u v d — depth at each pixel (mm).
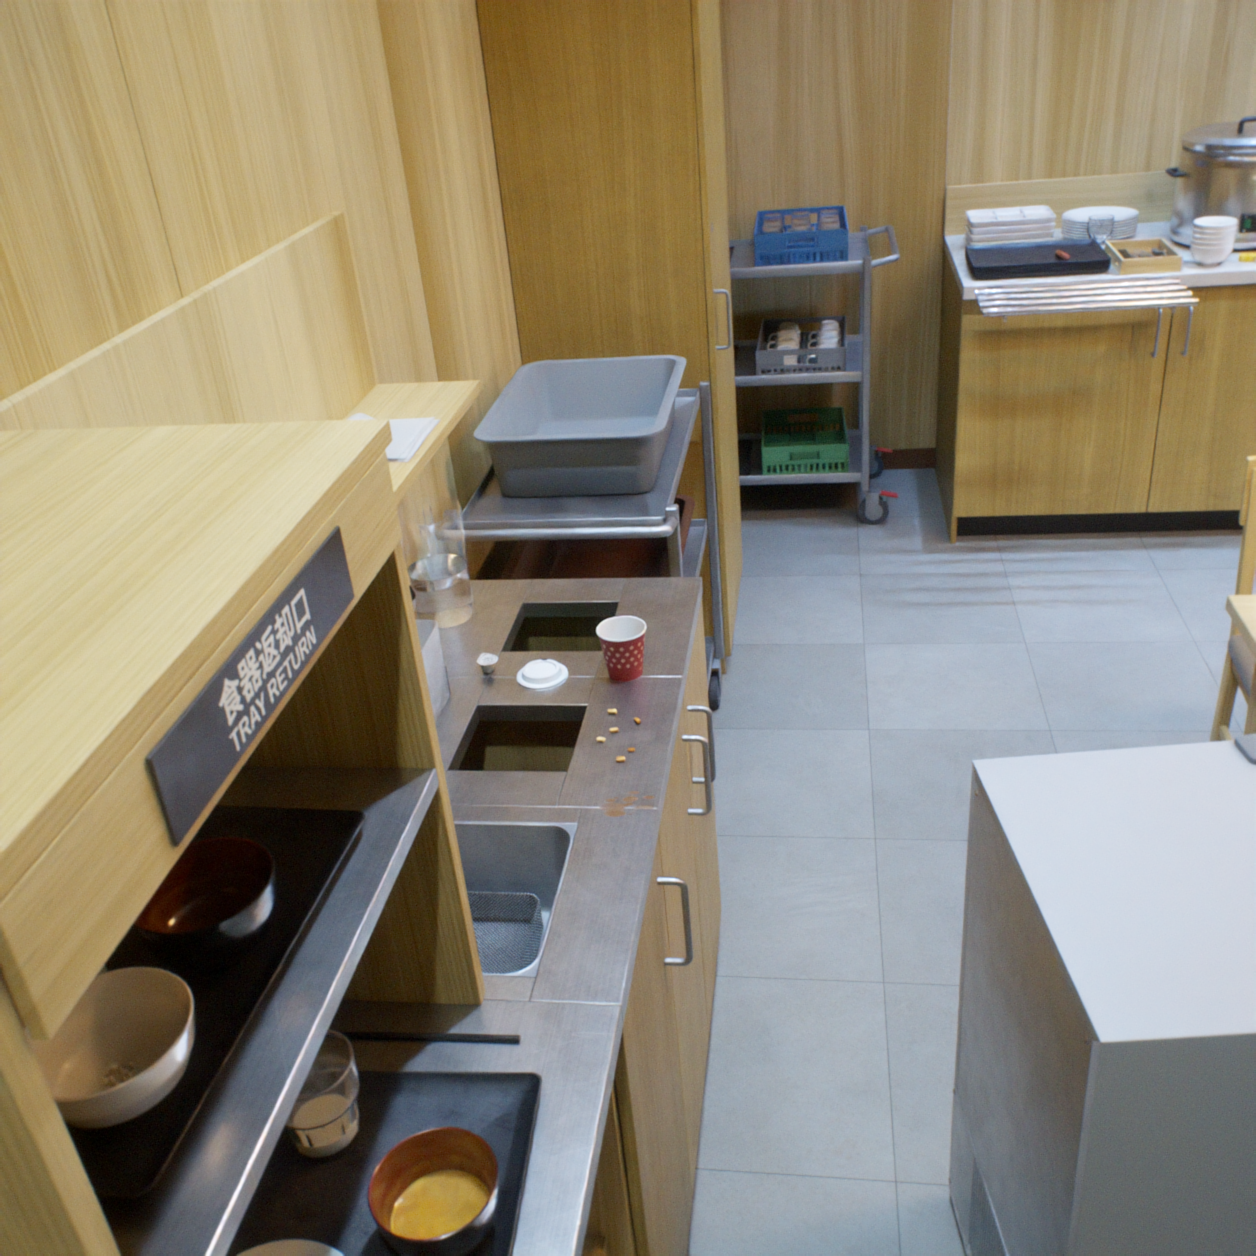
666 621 2052
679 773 1855
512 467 2510
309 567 865
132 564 812
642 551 3077
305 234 1818
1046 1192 1452
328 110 1959
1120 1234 1349
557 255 3028
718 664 3323
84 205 1314
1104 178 4156
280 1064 874
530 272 3057
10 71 1201
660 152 2882
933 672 3451
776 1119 2192
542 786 1672
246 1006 916
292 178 1824
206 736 720
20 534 874
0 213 1182
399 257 2275
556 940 1408
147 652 702
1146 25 3951
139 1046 876
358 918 1002
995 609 3733
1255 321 3667
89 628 735
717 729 3292
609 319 3087
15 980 564
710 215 2982
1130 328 3723
